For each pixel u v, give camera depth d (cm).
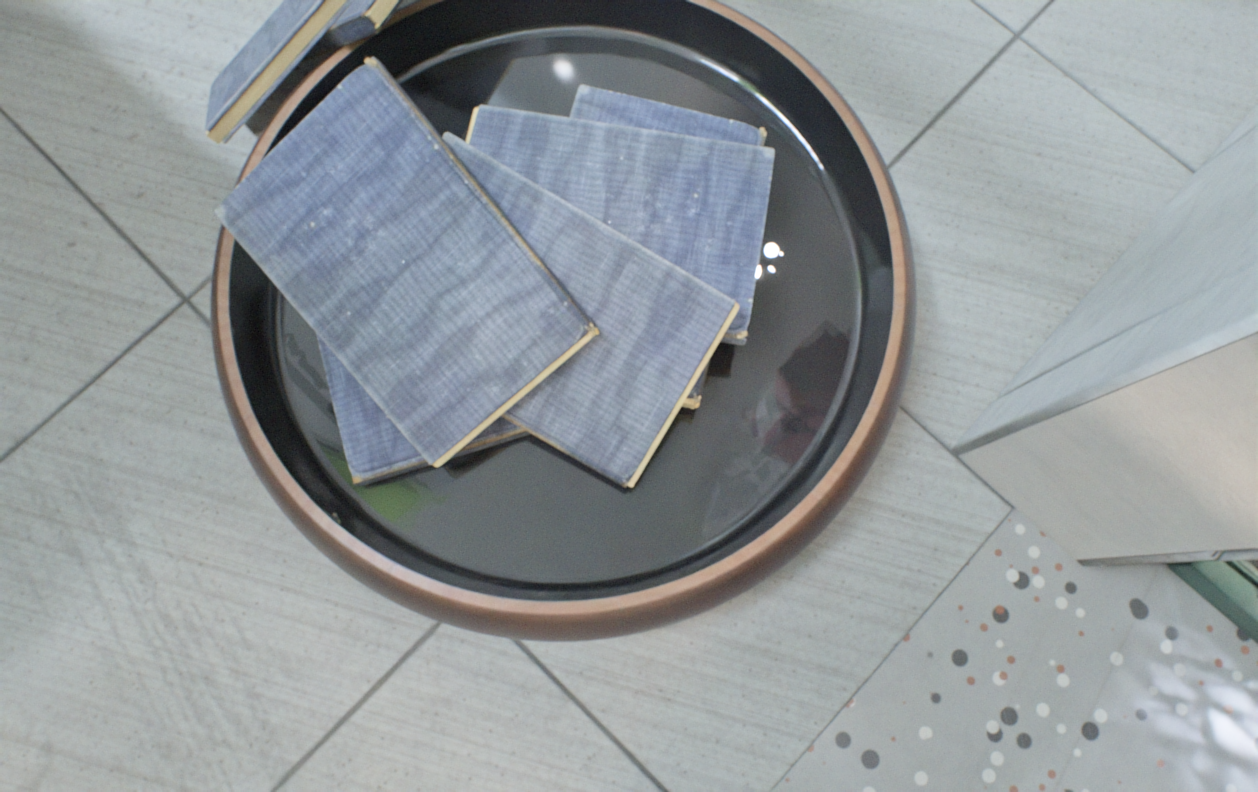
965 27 60.5
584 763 49.0
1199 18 60.9
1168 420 34.6
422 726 49.4
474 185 41.7
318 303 43.5
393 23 49.9
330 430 47.9
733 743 49.4
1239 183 43.8
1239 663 50.7
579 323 42.7
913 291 47.2
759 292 50.1
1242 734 49.8
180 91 58.6
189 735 49.1
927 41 60.2
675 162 47.3
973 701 50.0
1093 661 50.6
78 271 55.5
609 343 44.1
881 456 53.3
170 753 48.9
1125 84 59.6
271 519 52.0
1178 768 49.3
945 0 61.0
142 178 57.1
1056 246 56.7
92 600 50.8
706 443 48.0
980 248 56.6
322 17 47.4
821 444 47.8
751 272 45.7
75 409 53.4
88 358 54.2
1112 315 44.3
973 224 57.0
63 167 57.2
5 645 50.1
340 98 41.3
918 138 58.8
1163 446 36.2
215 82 56.2
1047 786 49.0
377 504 47.0
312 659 50.1
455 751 49.1
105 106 58.3
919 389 54.4
